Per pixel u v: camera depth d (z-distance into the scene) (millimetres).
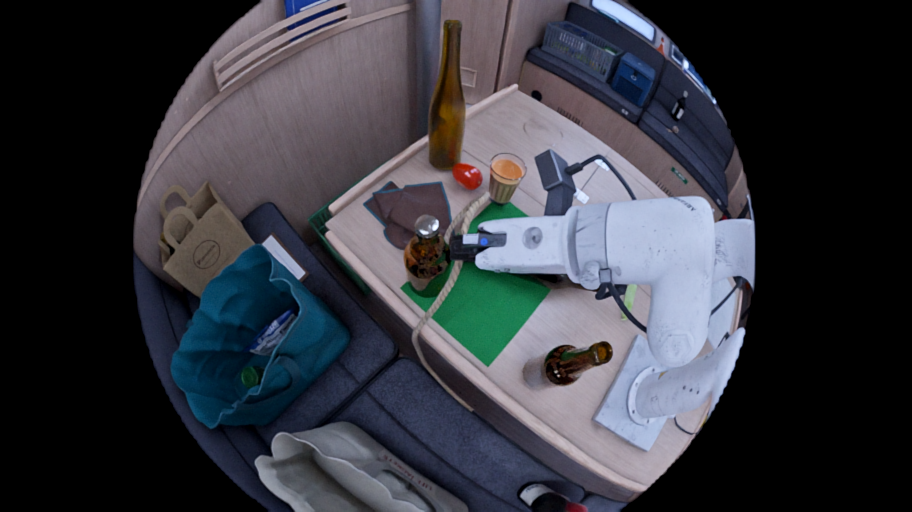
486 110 790
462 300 539
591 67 1488
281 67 658
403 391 695
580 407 452
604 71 1521
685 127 1402
